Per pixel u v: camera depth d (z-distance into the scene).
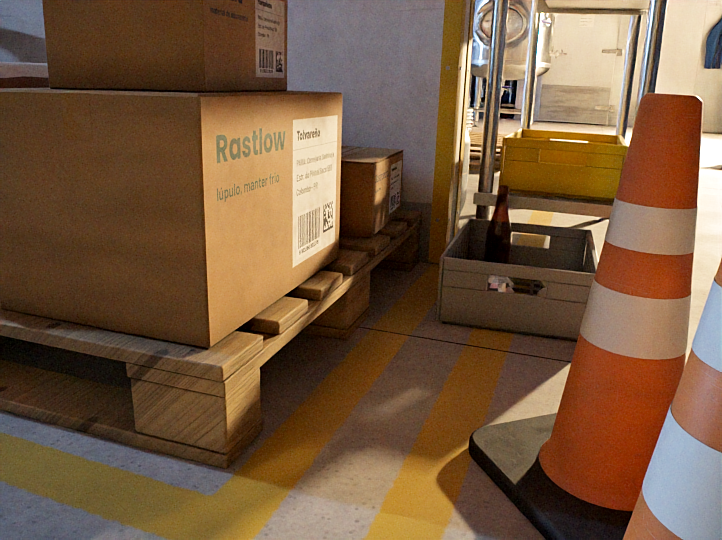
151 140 0.693
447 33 1.475
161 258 0.733
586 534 0.625
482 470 0.766
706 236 2.098
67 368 0.988
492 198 1.549
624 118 2.221
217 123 0.702
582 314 1.139
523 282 1.487
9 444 0.776
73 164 0.737
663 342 0.633
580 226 2.171
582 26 8.802
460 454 0.799
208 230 0.713
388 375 1.010
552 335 1.167
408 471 0.760
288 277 0.947
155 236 0.727
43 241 0.785
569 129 7.696
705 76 8.517
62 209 0.761
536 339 1.176
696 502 0.368
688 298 0.637
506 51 6.231
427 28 1.491
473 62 6.429
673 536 0.382
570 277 1.127
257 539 0.635
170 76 0.733
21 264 0.809
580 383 0.687
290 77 1.643
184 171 0.690
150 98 0.679
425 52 1.508
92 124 0.712
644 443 0.655
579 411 0.687
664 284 0.621
